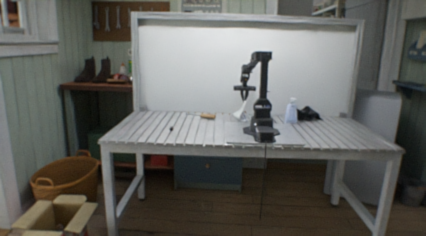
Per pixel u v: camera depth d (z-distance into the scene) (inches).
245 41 80.39
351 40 79.71
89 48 110.53
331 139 63.87
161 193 95.41
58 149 94.31
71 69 100.14
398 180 106.92
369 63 117.68
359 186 91.13
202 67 82.33
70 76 99.72
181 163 95.31
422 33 96.05
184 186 99.81
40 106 84.07
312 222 81.51
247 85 79.42
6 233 71.31
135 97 83.37
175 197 93.22
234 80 83.05
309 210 87.66
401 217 84.25
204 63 82.05
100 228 76.00
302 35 79.69
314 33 79.49
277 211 86.86
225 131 67.45
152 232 75.37
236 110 85.15
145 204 88.54
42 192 73.17
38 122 83.52
